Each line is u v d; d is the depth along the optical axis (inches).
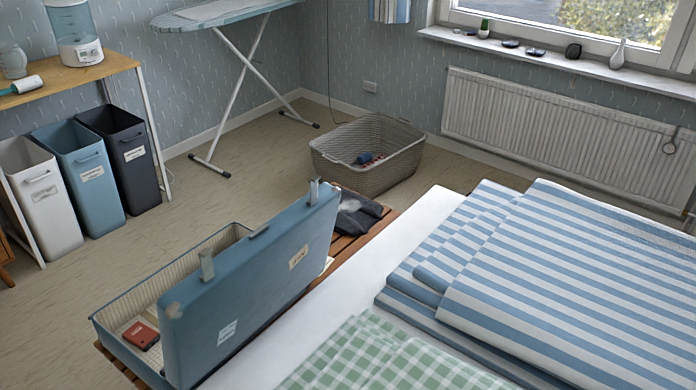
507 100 110.56
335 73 143.21
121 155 98.11
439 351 49.13
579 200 67.52
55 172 89.14
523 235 62.39
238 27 127.74
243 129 138.64
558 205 67.30
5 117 93.28
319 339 55.26
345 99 145.34
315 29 140.45
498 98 111.75
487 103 114.24
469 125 119.46
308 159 126.17
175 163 124.09
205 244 66.94
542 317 51.67
